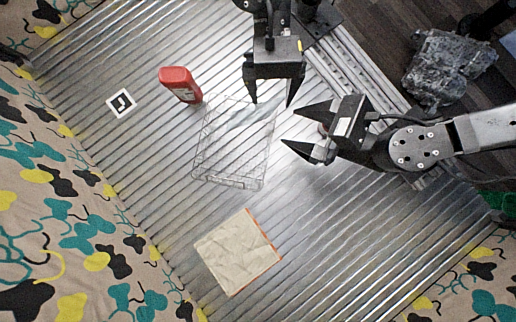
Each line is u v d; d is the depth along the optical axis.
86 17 0.653
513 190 1.452
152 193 0.613
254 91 0.347
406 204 0.617
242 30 0.650
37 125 0.528
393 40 1.531
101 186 0.579
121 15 0.653
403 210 0.611
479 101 1.498
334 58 0.615
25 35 0.603
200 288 0.593
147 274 0.509
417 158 0.231
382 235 0.617
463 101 1.498
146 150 0.634
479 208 0.611
